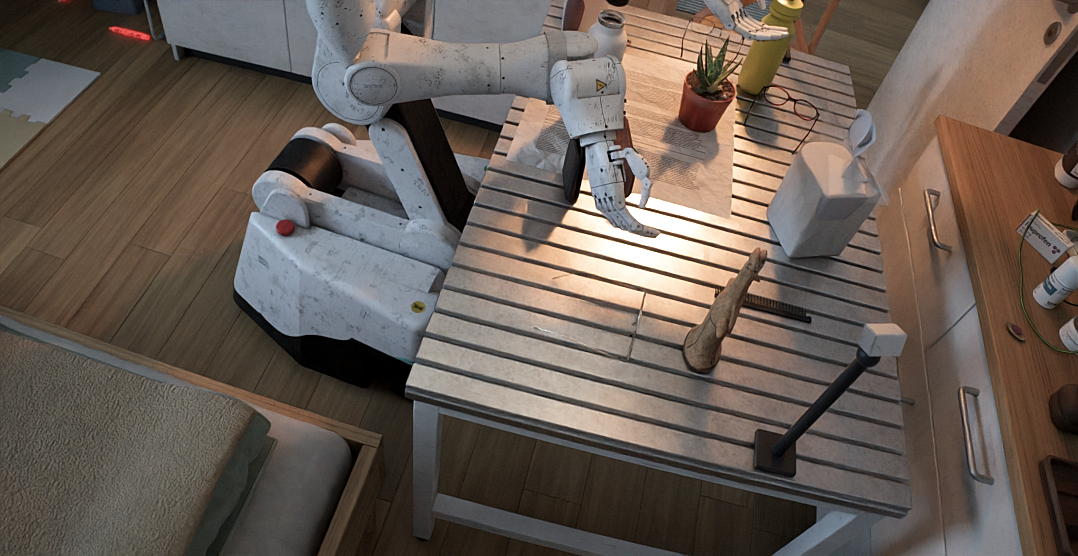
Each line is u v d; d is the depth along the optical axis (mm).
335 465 1194
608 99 1017
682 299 1143
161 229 1973
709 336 1010
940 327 1258
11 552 843
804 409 1036
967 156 1361
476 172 1736
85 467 928
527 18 1987
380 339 1522
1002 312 1098
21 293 1776
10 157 2057
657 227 1232
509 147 1310
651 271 1178
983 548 958
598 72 1011
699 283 1174
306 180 1551
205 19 2260
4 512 872
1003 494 951
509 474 1662
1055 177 1366
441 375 997
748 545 1618
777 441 960
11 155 2062
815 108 1461
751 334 1112
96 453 943
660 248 1202
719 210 1279
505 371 1014
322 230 1561
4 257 1838
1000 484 964
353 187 1706
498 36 2056
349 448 1246
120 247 1914
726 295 970
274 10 2170
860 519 1020
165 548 845
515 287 1110
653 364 1056
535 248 1165
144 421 979
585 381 1021
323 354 1649
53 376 1002
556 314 1092
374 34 1051
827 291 1192
